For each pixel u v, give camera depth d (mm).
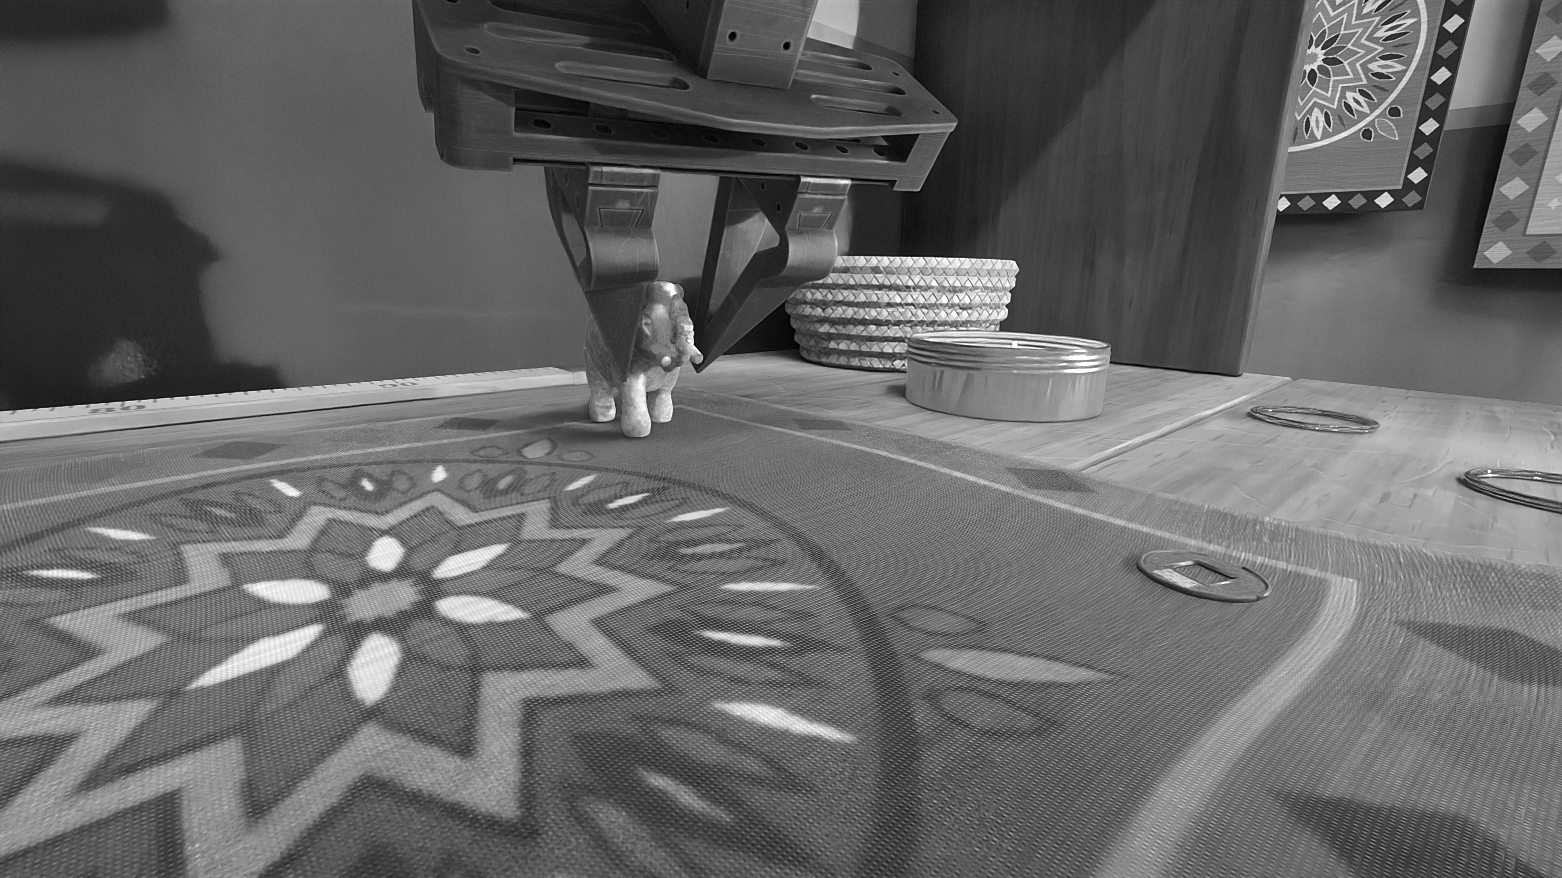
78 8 275
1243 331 458
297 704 100
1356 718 101
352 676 107
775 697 104
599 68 156
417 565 147
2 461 218
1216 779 88
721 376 423
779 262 214
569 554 154
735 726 97
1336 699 106
